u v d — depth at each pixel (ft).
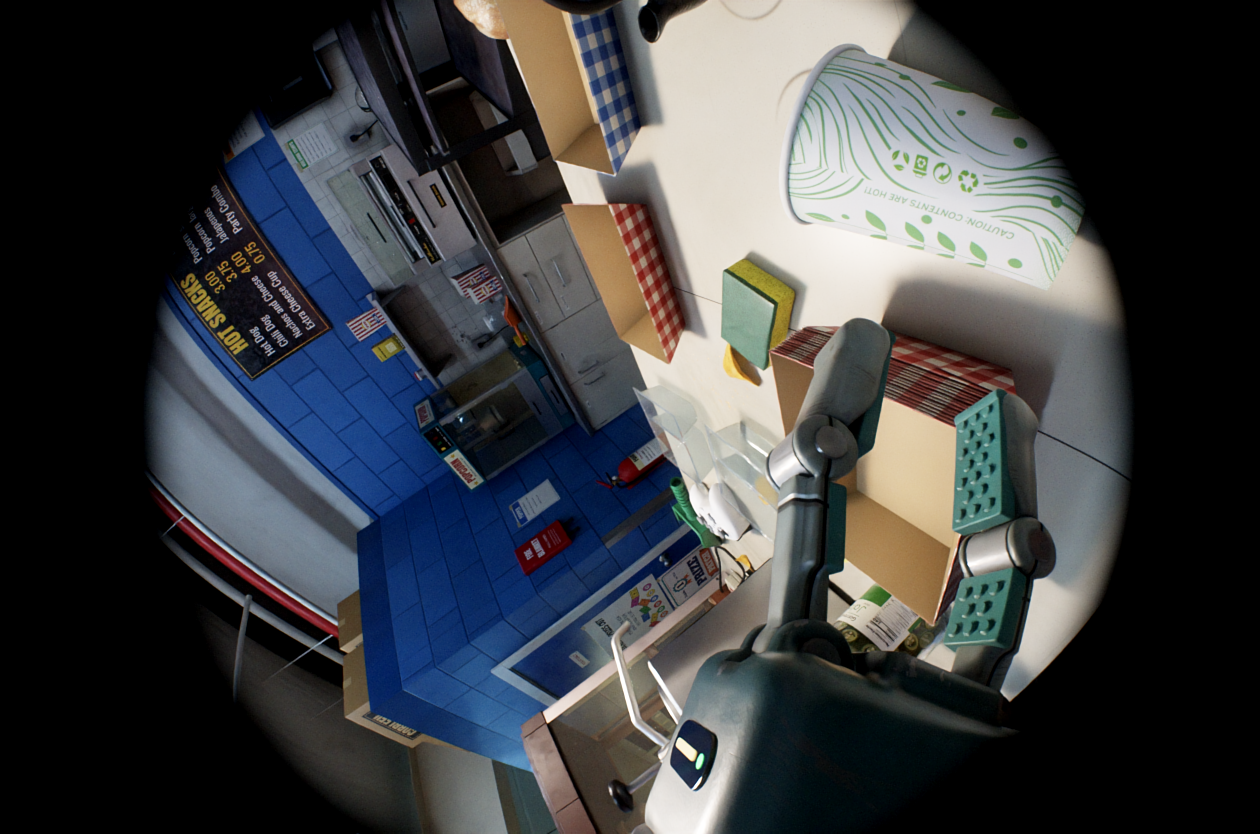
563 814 2.706
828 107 0.494
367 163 5.730
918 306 0.792
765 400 1.501
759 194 0.971
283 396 7.740
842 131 0.492
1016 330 0.647
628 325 1.918
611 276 1.783
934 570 0.950
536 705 8.364
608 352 8.779
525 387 8.571
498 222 8.411
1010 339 0.665
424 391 9.189
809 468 0.259
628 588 8.167
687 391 2.072
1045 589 0.855
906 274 0.774
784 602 0.232
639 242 1.407
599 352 8.671
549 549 7.381
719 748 0.176
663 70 0.967
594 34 0.944
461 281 7.730
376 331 8.187
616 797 1.735
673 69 0.940
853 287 0.903
